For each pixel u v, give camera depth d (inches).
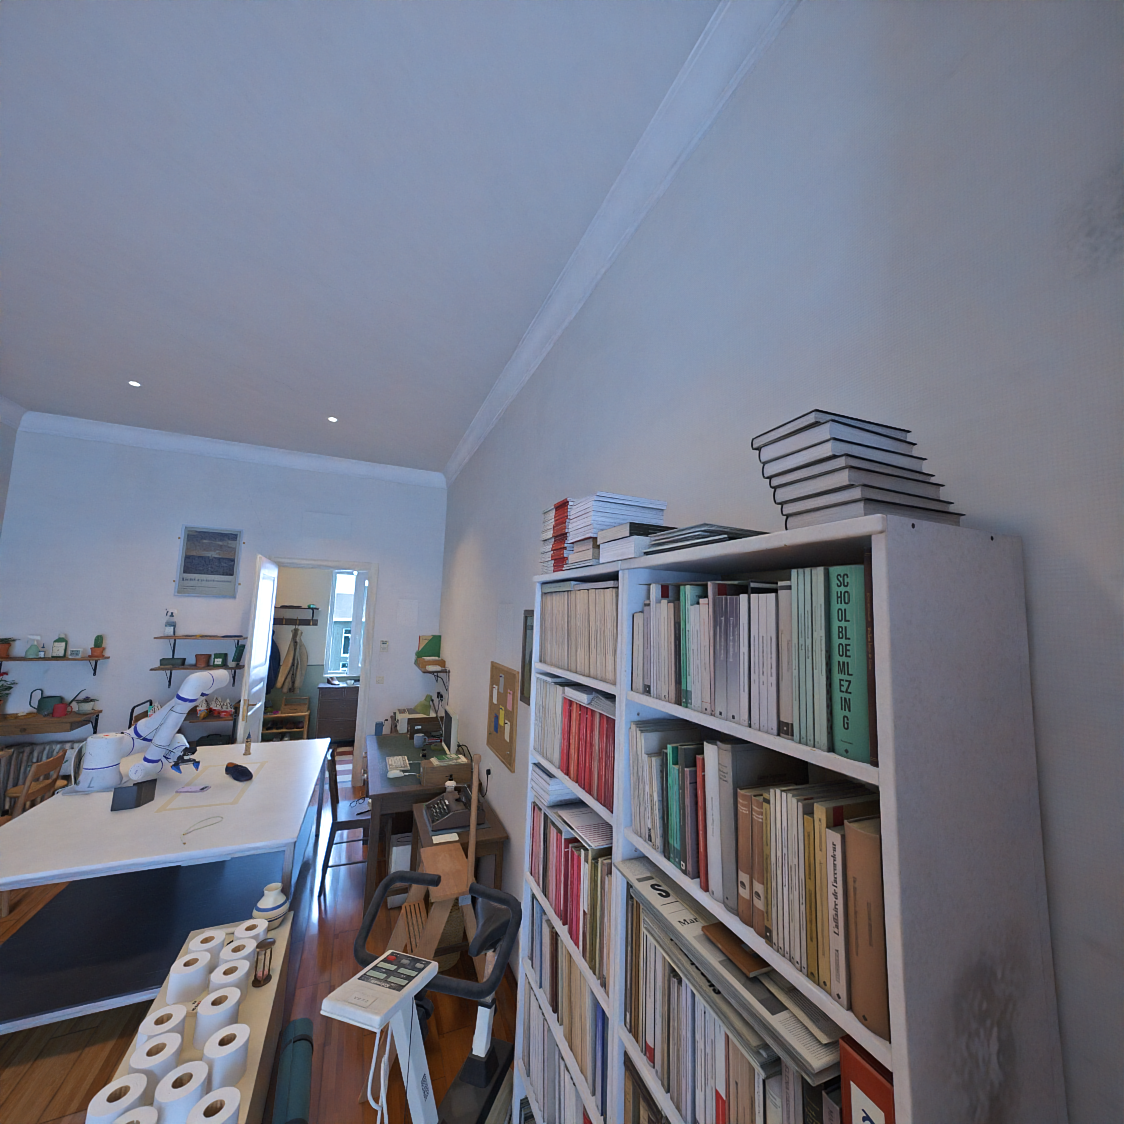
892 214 35.59
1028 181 28.36
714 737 45.71
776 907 26.72
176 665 177.05
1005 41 30.12
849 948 23.11
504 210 76.56
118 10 53.93
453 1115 57.92
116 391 149.55
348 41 55.30
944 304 31.83
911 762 21.61
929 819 21.77
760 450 30.19
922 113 34.27
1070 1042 24.39
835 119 40.87
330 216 79.27
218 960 74.68
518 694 106.95
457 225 79.86
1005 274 28.94
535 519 104.91
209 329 113.39
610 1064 40.27
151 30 55.50
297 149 68.20
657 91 58.95
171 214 80.66
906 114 35.32
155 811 102.50
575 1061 47.44
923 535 23.23
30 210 81.69
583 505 51.71
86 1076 78.02
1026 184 28.43
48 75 60.90
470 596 161.59
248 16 53.62
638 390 67.59
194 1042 61.92
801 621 26.47
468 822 105.89
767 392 45.31
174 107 63.59
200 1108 50.87
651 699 38.67
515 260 87.09
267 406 155.49
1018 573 26.12
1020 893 23.89
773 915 26.85
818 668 25.38
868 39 38.71
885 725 21.55
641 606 43.66
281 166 70.90
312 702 264.61
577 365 89.04
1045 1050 23.57
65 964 88.66
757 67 50.23
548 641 61.79
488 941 63.56
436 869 88.37
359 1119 72.05
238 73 59.18
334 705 255.09
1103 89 25.88
